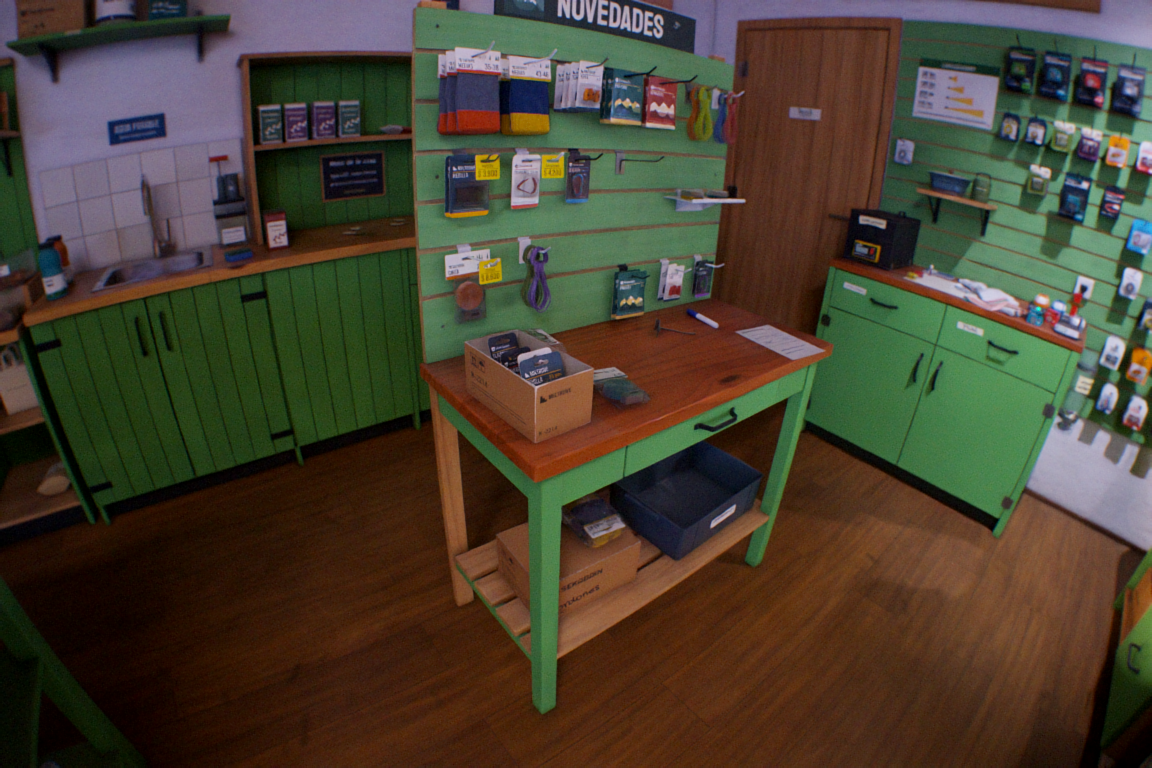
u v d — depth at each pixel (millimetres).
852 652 1390
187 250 1928
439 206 1036
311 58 1842
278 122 1888
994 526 1866
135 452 1623
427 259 1066
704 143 1432
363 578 1608
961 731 1094
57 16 1117
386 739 1121
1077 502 1866
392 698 1231
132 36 1413
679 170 1412
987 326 1712
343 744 1088
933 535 1853
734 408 1208
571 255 1295
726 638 1466
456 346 1190
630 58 1169
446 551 1758
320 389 2054
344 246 1901
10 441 1627
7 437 1613
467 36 920
